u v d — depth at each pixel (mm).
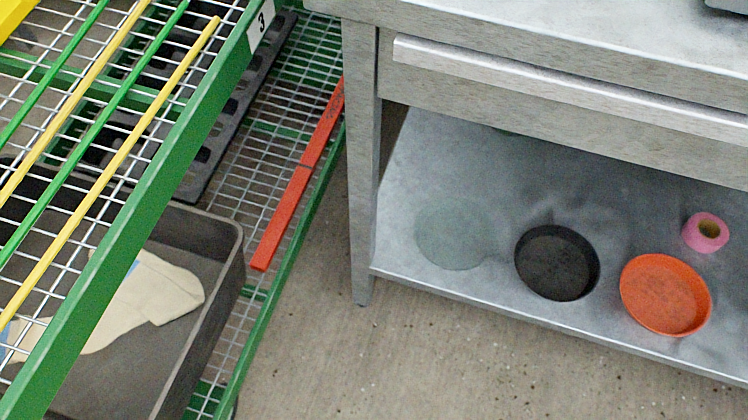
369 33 592
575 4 502
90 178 985
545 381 1236
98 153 1179
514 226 1146
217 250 1048
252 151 1516
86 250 1091
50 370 462
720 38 485
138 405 956
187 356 846
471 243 1126
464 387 1227
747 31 489
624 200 1180
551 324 1055
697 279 1070
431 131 1258
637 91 518
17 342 475
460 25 508
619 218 1159
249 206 1434
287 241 1389
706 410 1213
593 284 1060
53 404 955
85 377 977
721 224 1121
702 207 1174
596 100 526
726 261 1116
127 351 999
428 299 1322
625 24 491
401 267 1099
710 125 510
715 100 492
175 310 1026
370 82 654
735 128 505
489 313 1308
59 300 1043
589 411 1207
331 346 1265
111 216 1072
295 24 1332
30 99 584
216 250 1049
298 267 1356
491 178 1201
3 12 629
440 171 1207
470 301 1082
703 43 482
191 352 879
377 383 1228
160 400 808
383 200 1171
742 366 1018
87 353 995
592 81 523
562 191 1188
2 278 499
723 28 490
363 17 535
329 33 1386
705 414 1209
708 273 1103
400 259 1107
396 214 1155
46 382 462
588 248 1100
